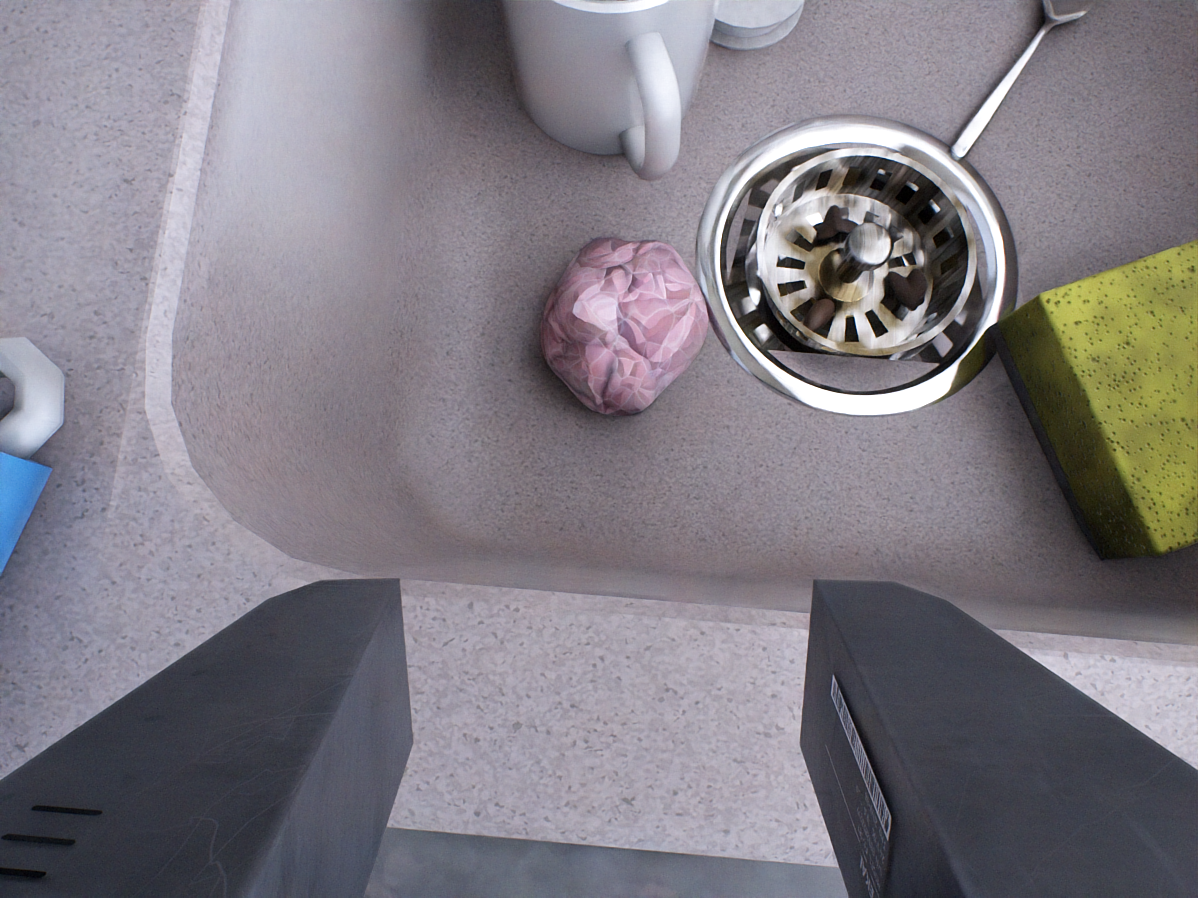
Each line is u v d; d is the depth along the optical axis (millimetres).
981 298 350
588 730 158
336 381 264
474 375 339
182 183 178
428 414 331
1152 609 303
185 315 179
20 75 180
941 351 348
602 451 336
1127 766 77
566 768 156
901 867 77
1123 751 79
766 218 342
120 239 174
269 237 214
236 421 199
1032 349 321
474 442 333
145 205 175
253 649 95
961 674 90
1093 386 301
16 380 153
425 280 334
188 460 170
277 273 220
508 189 354
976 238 354
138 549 163
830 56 367
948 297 347
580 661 160
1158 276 308
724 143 361
